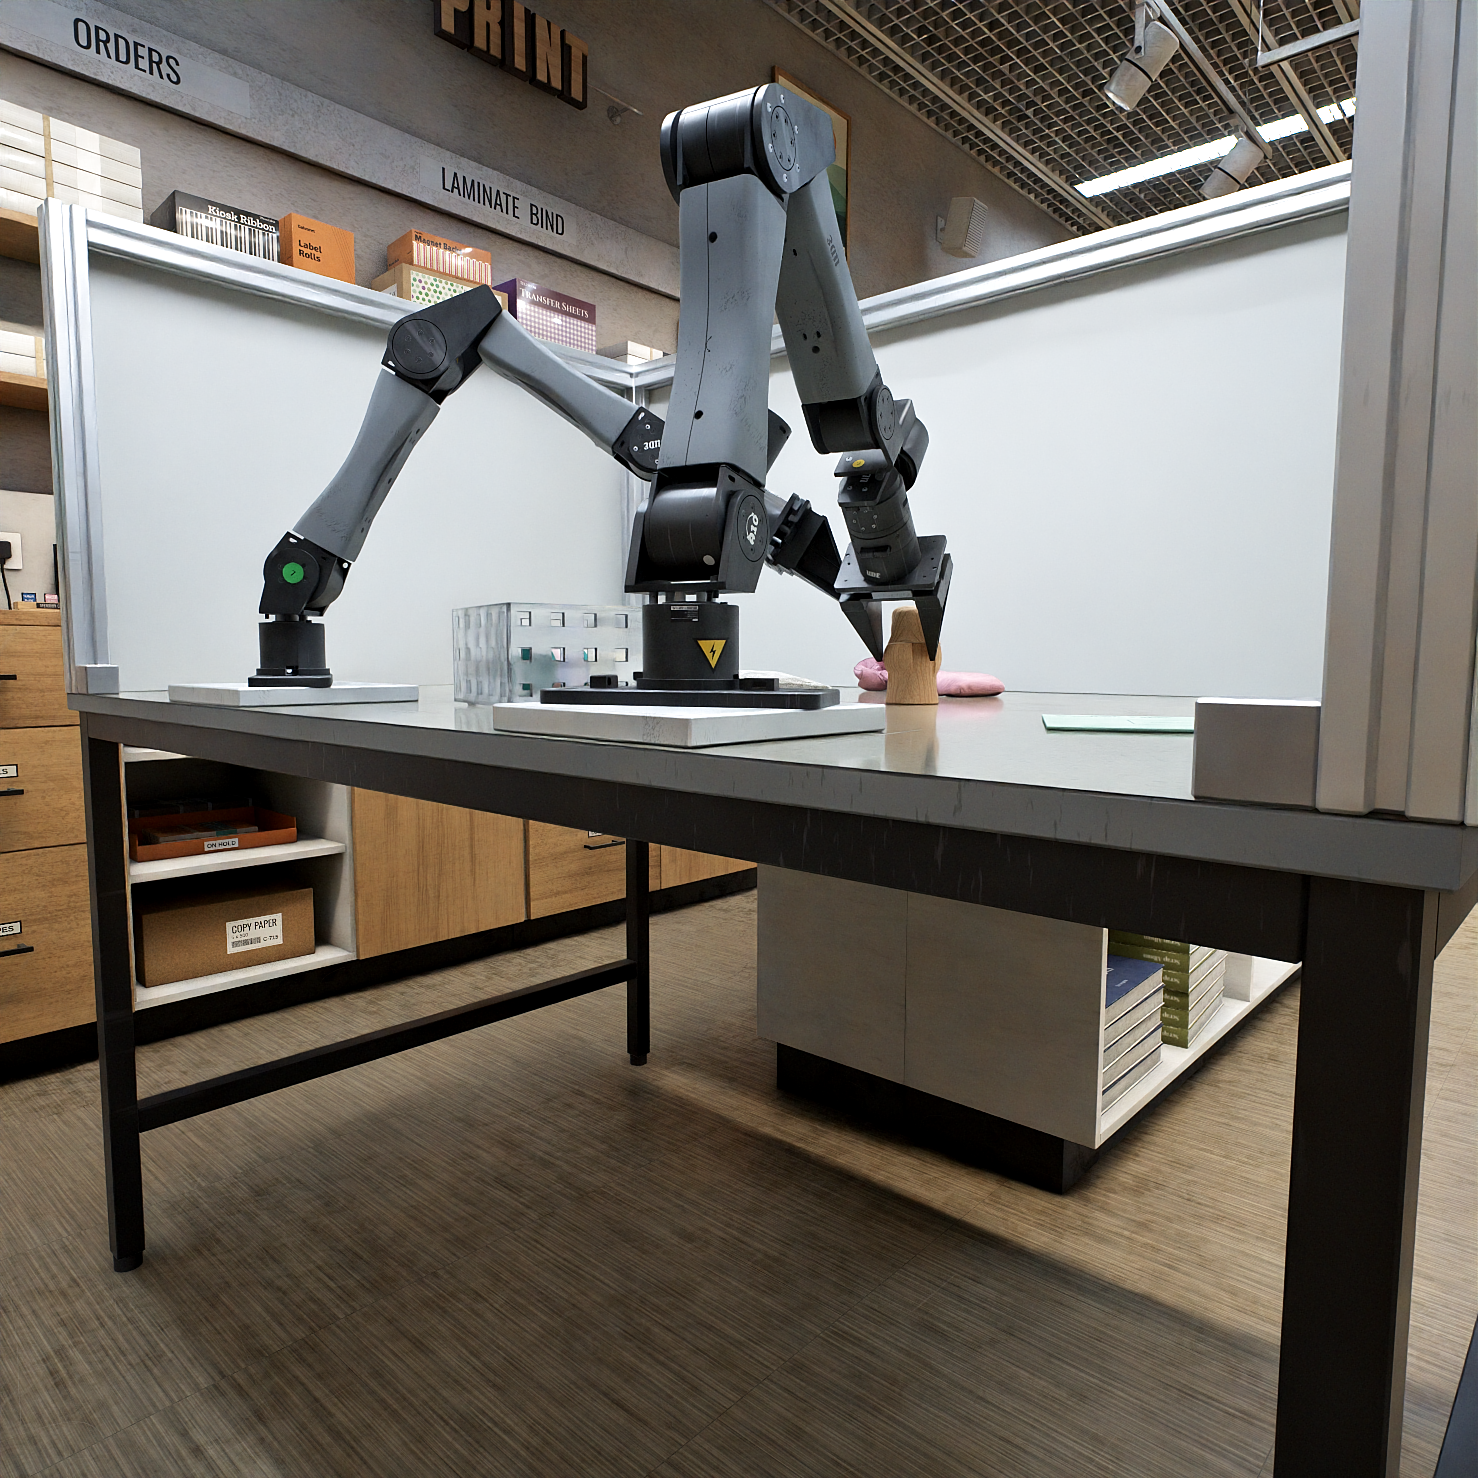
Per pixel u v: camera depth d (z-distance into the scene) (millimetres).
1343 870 324
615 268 3629
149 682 1347
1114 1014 1582
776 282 681
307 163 2824
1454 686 301
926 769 446
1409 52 298
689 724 539
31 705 1873
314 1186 1550
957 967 1627
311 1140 1696
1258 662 1228
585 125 3527
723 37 3999
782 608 1730
